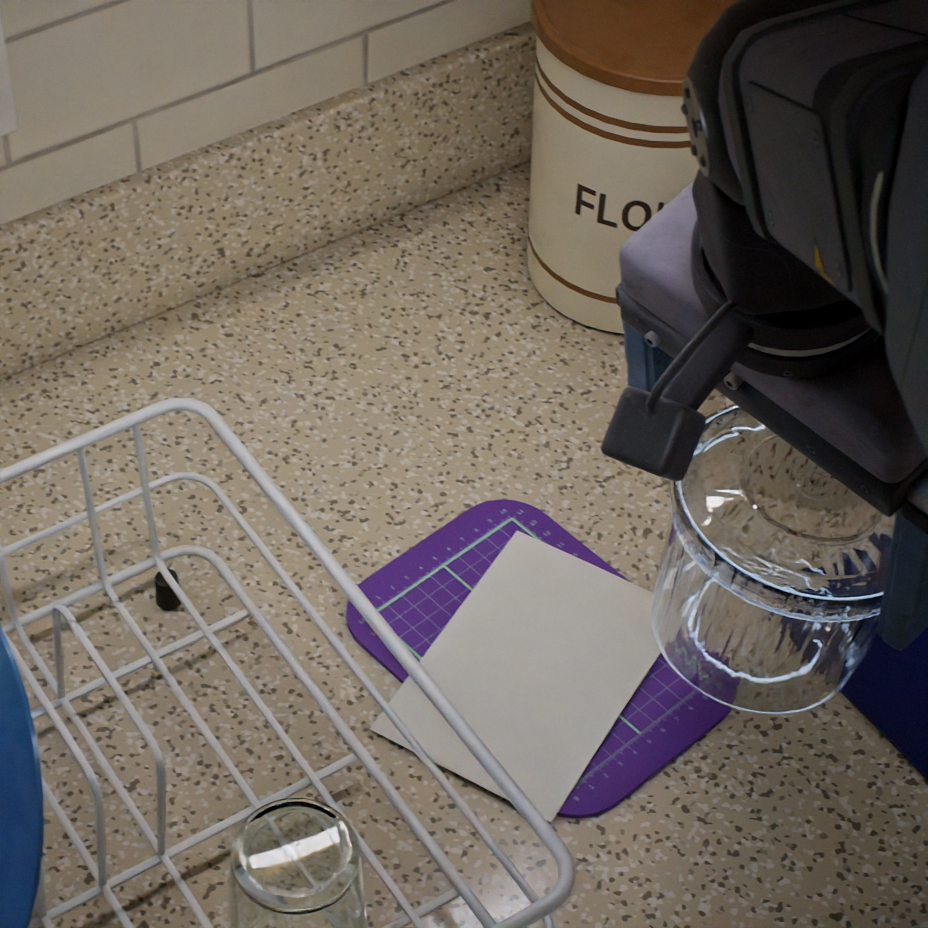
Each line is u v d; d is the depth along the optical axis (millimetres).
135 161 1047
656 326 698
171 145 1053
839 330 608
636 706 926
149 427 1062
